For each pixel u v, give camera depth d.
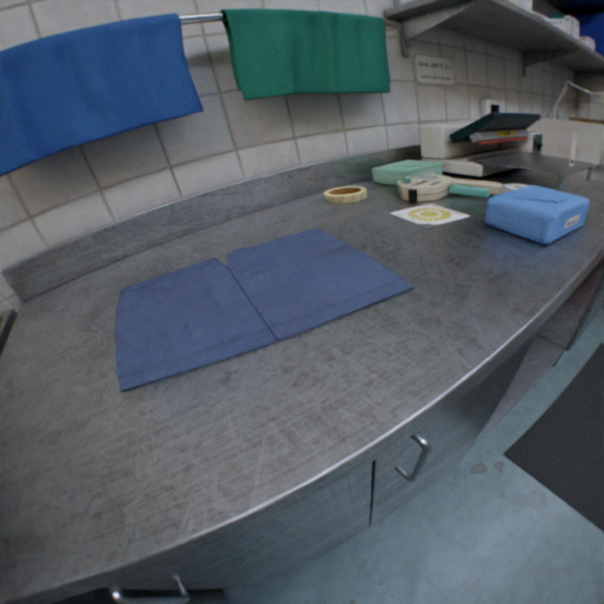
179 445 0.221
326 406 0.234
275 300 0.370
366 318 0.318
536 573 0.512
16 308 0.555
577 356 1.128
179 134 0.561
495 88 0.914
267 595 0.623
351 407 0.229
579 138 0.704
